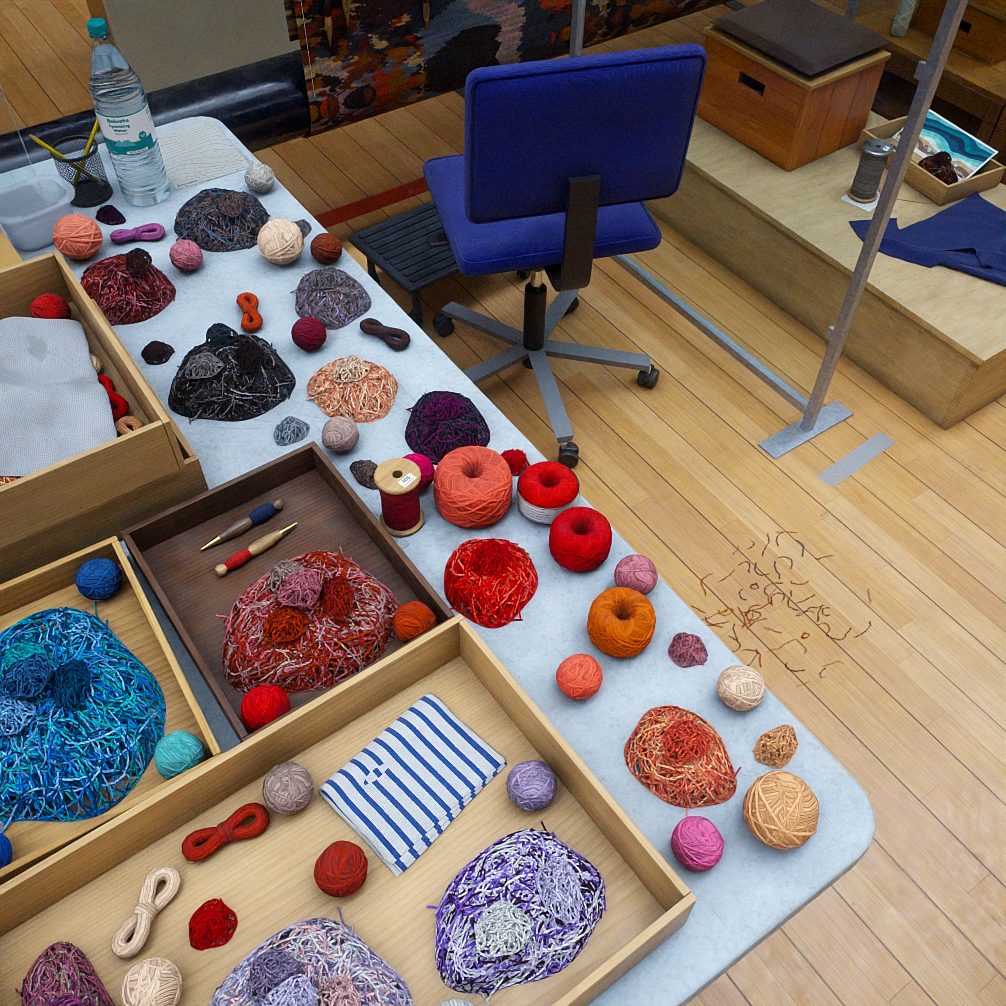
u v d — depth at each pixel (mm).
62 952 946
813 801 1016
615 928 989
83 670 1090
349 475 1384
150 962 924
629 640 1157
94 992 934
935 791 1869
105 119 1672
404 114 3468
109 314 1576
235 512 1332
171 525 1288
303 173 3218
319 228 1765
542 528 1327
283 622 1132
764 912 1006
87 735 1061
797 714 1971
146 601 1184
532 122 1736
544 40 2763
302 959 920
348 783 1068
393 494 1254
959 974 1660
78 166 1770
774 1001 1630
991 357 2300
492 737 1123
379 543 1282
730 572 2196
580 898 973
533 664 1191
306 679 1151
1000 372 2445
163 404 1472
